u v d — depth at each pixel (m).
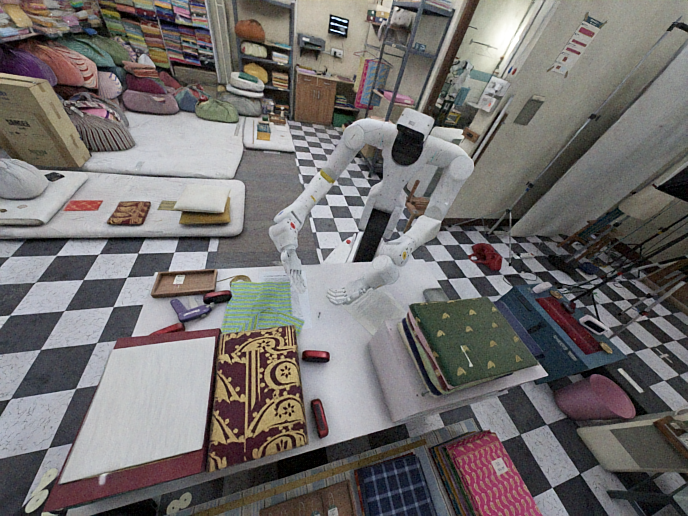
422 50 2.529
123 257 1.743
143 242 1.875
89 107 2.322
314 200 1.023
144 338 0.635
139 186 2.201
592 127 2.312
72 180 1.987
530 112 2.024
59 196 1.836
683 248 2.861
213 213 1.979
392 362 0.691
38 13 2.259
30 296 1.429
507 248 2.878
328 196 2.902
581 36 1.667
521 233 3.036
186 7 3.223
